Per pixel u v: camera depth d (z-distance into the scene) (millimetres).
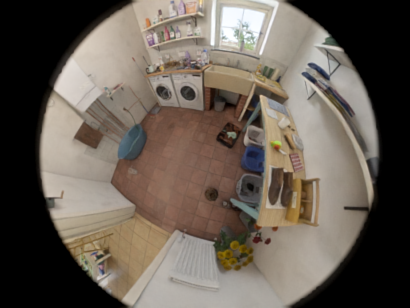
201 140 1451
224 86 1059
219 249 569
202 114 1691
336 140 208
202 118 1646
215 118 1652
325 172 274
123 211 717
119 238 674
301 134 569
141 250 675
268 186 430
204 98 1501
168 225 929
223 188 1166
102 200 554
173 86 1269
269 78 969
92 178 677
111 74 528
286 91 739
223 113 1717
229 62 987
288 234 367
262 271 308
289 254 243
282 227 465
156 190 1119
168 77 1063
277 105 756
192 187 1164
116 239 645
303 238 234
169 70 946
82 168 497
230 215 1017
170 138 1461
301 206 327
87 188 467
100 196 578
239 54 807
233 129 1422
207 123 1596
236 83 953
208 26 467
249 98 1095
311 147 436
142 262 565
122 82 789
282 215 354
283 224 329
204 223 971
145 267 528
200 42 731
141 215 941
